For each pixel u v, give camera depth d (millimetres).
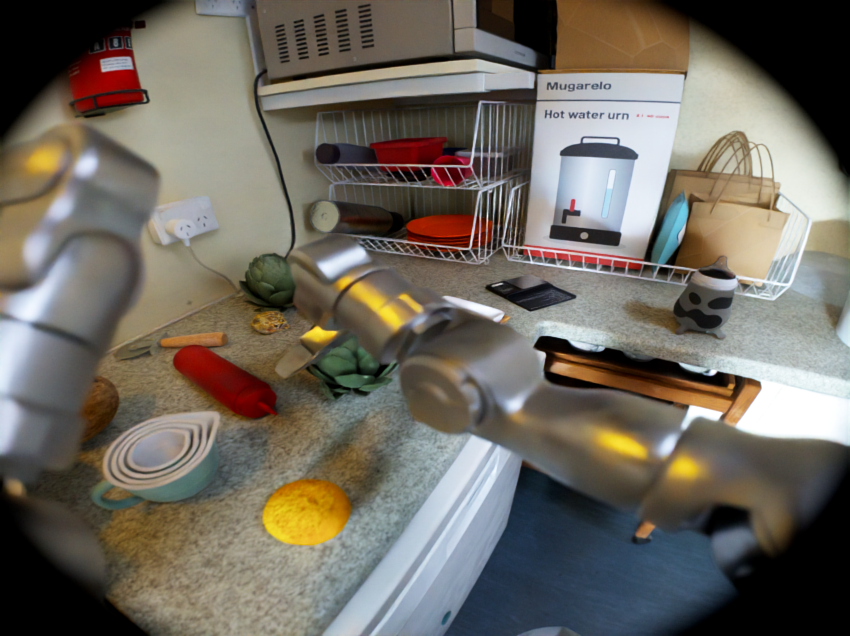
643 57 595
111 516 352
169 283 704
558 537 1111
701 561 983
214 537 336
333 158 826
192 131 647
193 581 296
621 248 800
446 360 210
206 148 680
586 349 853
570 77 658
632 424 174
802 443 141
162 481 320
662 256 747
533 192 821
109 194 145
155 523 348
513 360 220
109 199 146
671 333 609
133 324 666
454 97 985
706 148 826
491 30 514
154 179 166
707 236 714
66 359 125
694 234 726
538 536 1120
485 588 988
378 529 342
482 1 469
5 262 123
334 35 572
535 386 223
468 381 207
